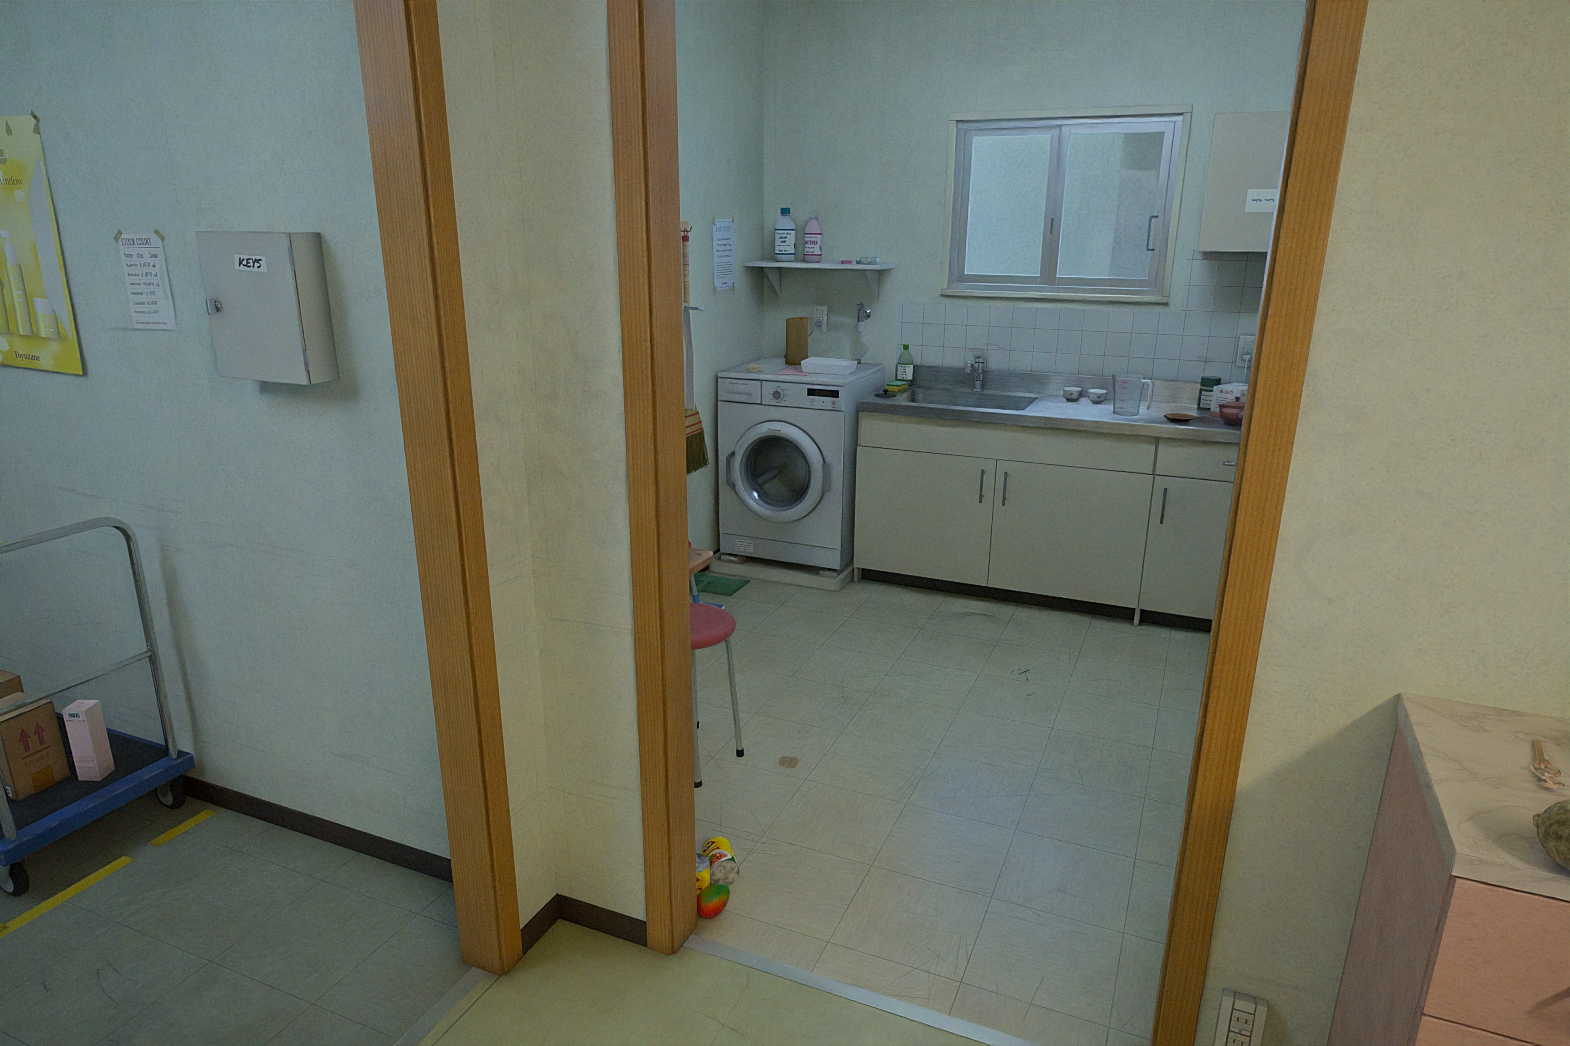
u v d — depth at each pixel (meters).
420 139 1.620
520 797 2.112
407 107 1.604
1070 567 4.003
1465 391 1.312
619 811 2.141
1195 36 3.778
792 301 4.729
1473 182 1.248
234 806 2.702
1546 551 1.326
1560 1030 1.090
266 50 1.951
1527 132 1.213
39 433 2.598
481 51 1.725
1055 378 4.321
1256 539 1.457
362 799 2.484
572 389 1.884
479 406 1.836
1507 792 1.193
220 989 2.089
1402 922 1.275
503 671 2.003
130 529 2.447
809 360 4.319
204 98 2.050
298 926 2.274
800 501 4.317
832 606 4.160
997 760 2.985
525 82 1.743
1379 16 1.239
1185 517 3.770
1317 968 1.613
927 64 4.190
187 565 2.504
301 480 2.251
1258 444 1.421
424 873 2.454
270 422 2.239
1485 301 1.277
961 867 2.492
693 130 3.979
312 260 2.016
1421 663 1.425
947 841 2.596
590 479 1.926
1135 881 2.443
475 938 2.124
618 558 1.952
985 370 4.433
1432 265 1.289
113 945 2.213
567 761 2.162
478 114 1.738
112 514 2.570
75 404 2.504
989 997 2.077
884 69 4.266
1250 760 1.563
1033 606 4.172
